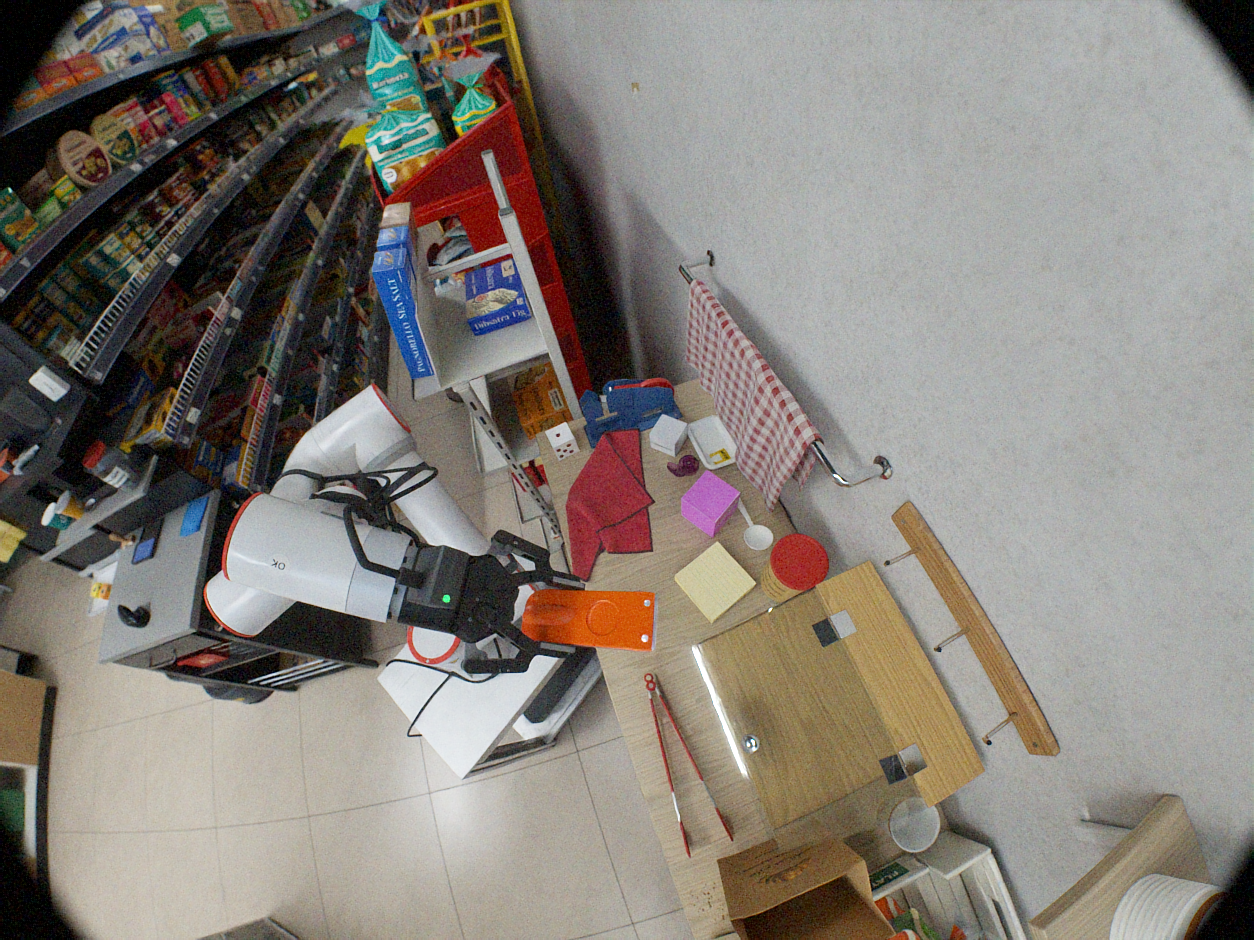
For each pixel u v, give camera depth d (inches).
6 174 20.56
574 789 49.92
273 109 71.21
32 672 62.48
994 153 8.09
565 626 15.77
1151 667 7.52
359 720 56.51
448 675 34.07
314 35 125.96
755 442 24.56
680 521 31.33
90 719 56.38
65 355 23.42
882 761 16.06
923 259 11.96
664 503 32.26
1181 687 6.60
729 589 27.19
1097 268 6.91
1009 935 13.86
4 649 55.21
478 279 34.57
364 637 63.55
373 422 26.69
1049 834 11.54
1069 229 7.18
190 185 42.29
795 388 23.58
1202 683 6.01
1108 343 7.30
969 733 16.36
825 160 14.10
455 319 34.75
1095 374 7.88
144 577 35.12
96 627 68.60
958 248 10.52
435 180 36.25
